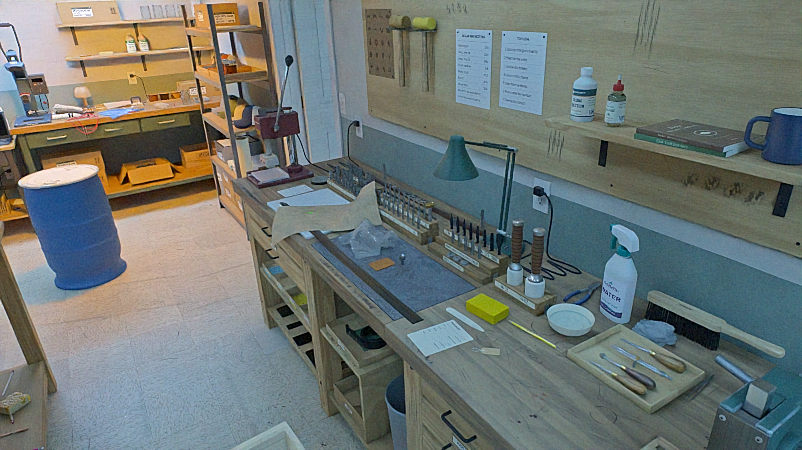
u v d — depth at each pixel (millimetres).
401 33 2164
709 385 1188
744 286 1267
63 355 2852
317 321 2138
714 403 1137
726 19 1136
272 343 2877
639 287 1530
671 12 1234
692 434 1061
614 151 1465
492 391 1198
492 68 1803
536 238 1422
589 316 1402
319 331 2161
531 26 1608
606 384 1203
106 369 2727
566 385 1206
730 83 1162
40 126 4178
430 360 1308
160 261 3853
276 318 2845
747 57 1120
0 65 4459
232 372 2664
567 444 1050
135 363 2763
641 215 1463
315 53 3762
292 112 2585
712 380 1202
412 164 2457
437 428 1409
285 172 2652
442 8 1953
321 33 3733
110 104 4727
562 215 1720
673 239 1397
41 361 2490
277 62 3674
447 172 1546
